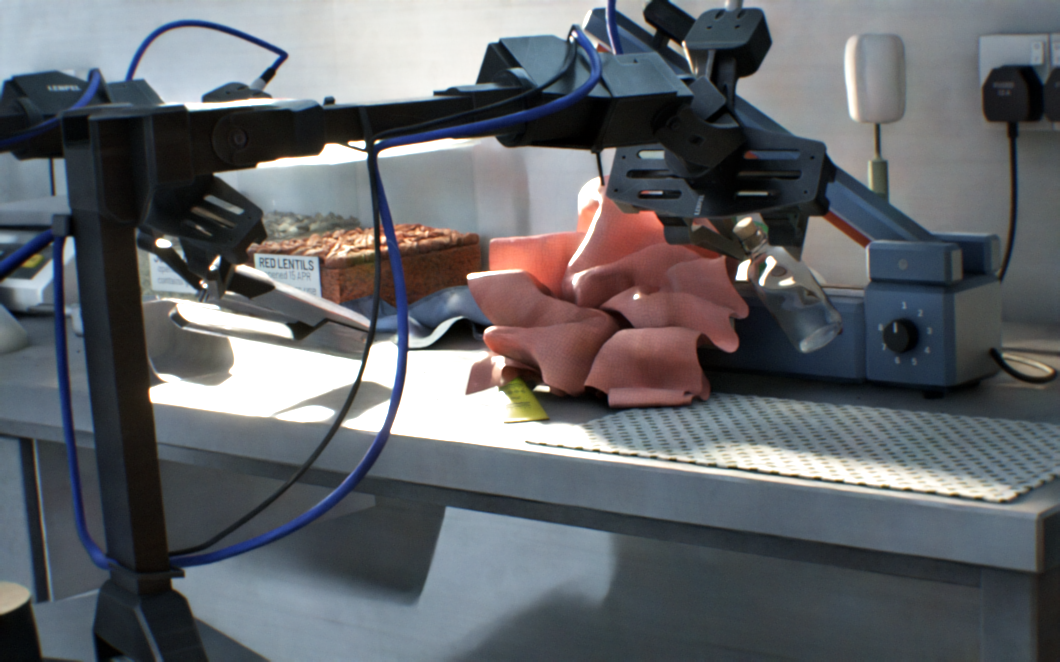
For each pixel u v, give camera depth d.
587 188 1.772
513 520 2.400
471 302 2.004
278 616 2.709
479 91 1.183
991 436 1.426
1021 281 1.918
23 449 1.992
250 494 2.213
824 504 1.322
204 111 1.070
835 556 1.366
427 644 2.529
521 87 1.198
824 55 2.023
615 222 1.721
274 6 2.531
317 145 1.121
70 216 1.102
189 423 1.735
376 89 2.437
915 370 1.574
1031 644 1.270
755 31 1.352
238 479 2.199
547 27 2.250
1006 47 1.849
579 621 2.357
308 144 1.110
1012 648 1.279
